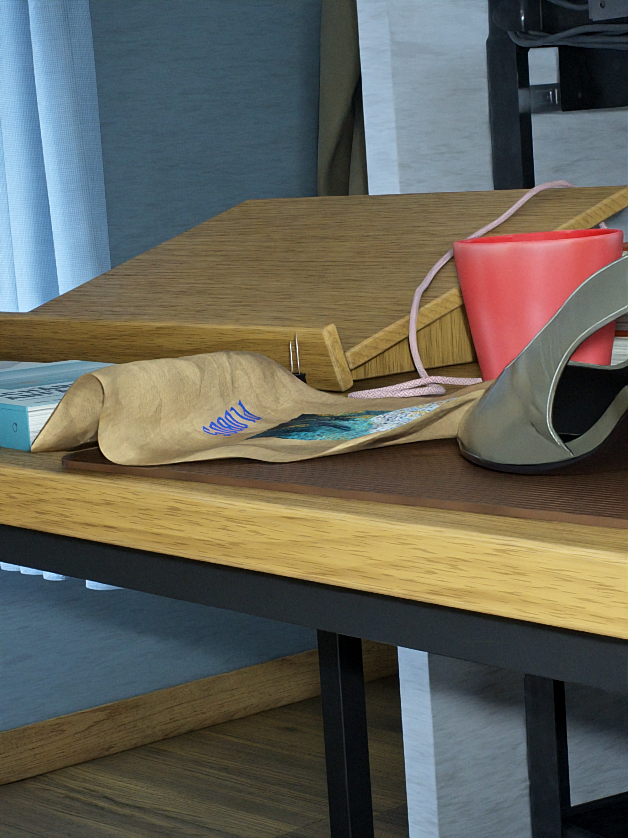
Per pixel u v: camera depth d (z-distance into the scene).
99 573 1.175
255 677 3.444
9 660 3.149
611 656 0.877
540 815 2.208
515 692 2.342
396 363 1.449
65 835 2.893
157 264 1.758
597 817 2.224
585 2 1.984
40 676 3.186
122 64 3.218
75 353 1.599
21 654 3.162
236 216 1.834
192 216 3.319
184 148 3.302
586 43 1.979
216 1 3.325
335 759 1.937
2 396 1.249
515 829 2.355
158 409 1.129
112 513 1.065
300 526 0.947
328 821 2.877
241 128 3.371
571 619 0.822
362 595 0.999
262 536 0.970
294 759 3.178
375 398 1.279
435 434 1.067
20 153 2.833
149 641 3.312
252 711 3.444
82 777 3.159
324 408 1.245
